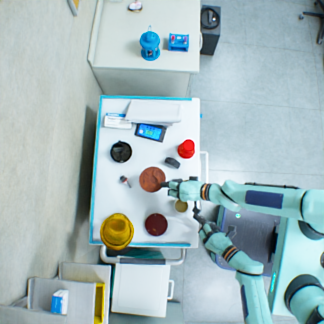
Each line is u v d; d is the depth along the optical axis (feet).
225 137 7.092
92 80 4.400
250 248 5.766
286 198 2.014
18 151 2.213
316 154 7.081
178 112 3.497
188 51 4.268
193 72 4.254
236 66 7.482
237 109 7.244
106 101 3.838
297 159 7.040
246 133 7.128
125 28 4.319
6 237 2.054
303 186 6.912
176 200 3.464
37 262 2.640
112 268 6.423
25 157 2.344
